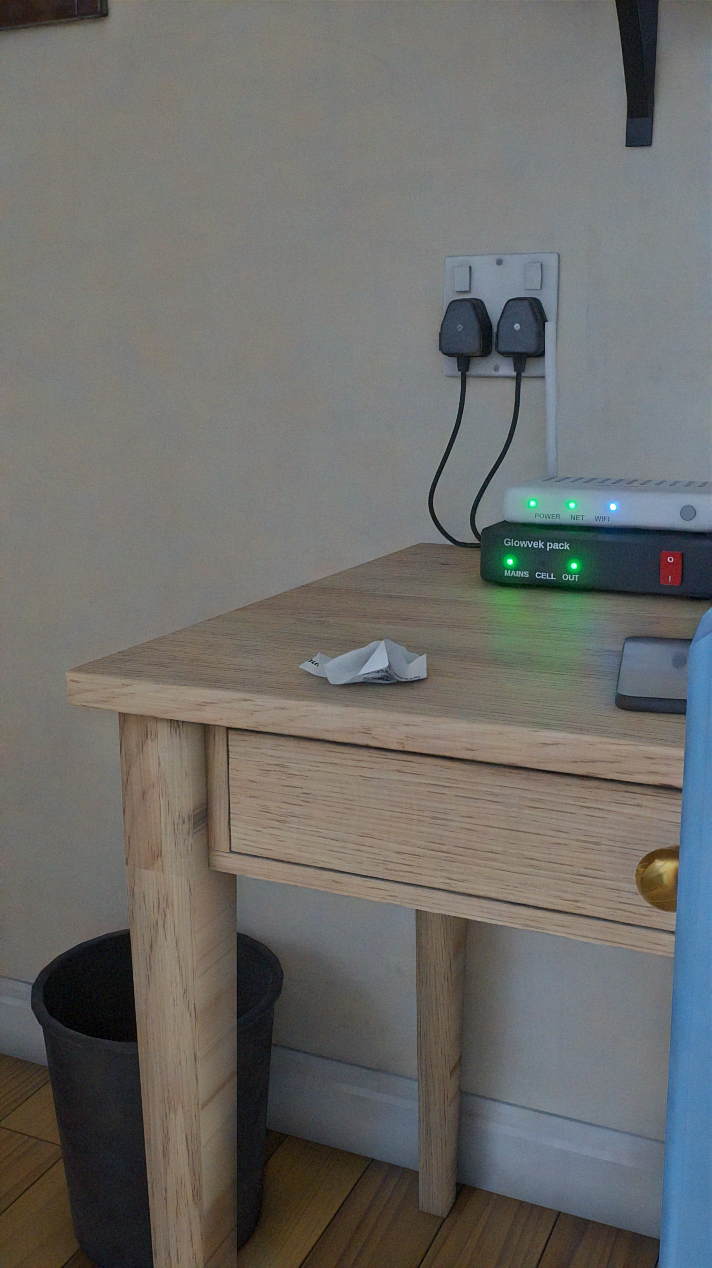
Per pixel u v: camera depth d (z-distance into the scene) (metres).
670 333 1.134
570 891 0.664
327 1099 1.454
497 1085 1.373
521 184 1.162
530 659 0.759
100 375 1.398
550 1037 1.333
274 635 0.826
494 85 1.154
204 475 1.369
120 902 1.544
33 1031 1.630
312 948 1.438
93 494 1.435
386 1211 1.354
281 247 1.275
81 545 1.457
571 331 1.171
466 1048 1.380
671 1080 0.170
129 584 1.440
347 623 0.865
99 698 0.721
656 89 1.097
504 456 1.181
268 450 1.329
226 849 0.755
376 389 1.264
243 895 1.464
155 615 1.434
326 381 1.285
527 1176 1.362
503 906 0.685
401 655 0.688
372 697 0.672
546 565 0.984
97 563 1.453
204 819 0.754
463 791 0.678
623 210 1.129
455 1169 1.359
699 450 1.145
